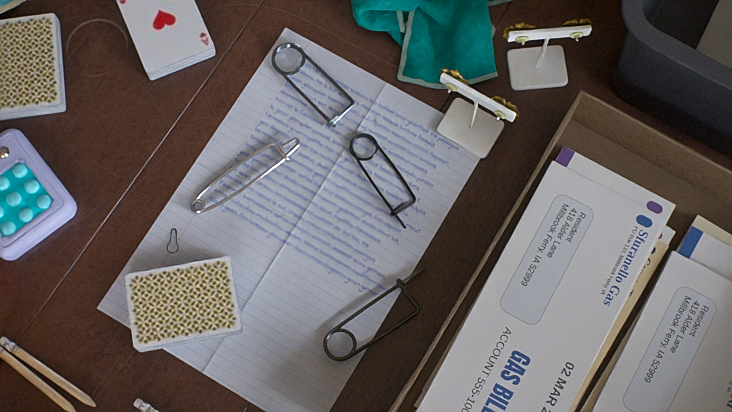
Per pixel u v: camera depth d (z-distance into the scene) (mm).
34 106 965
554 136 904
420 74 982
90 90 986
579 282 914
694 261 920
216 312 911
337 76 987
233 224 949
